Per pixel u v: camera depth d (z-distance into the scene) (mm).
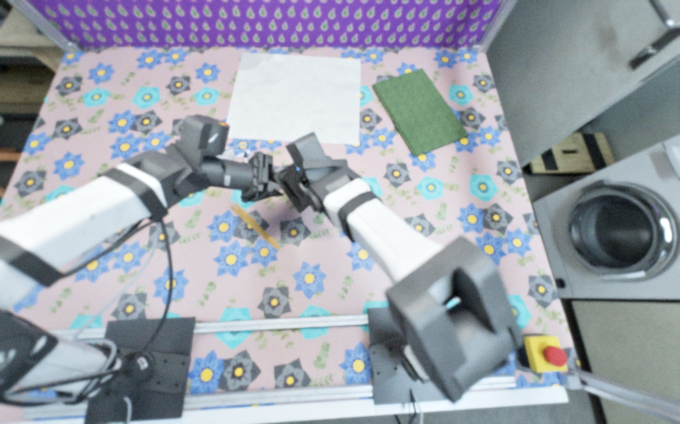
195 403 539
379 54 915
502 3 792
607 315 1218
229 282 640
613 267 1163
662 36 818
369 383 574
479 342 229
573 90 1126
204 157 444
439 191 744
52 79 1696
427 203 730
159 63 865
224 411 555
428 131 794
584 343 1332
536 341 571
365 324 619
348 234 332
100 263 644
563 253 1457
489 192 749
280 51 902
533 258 689
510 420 1298
